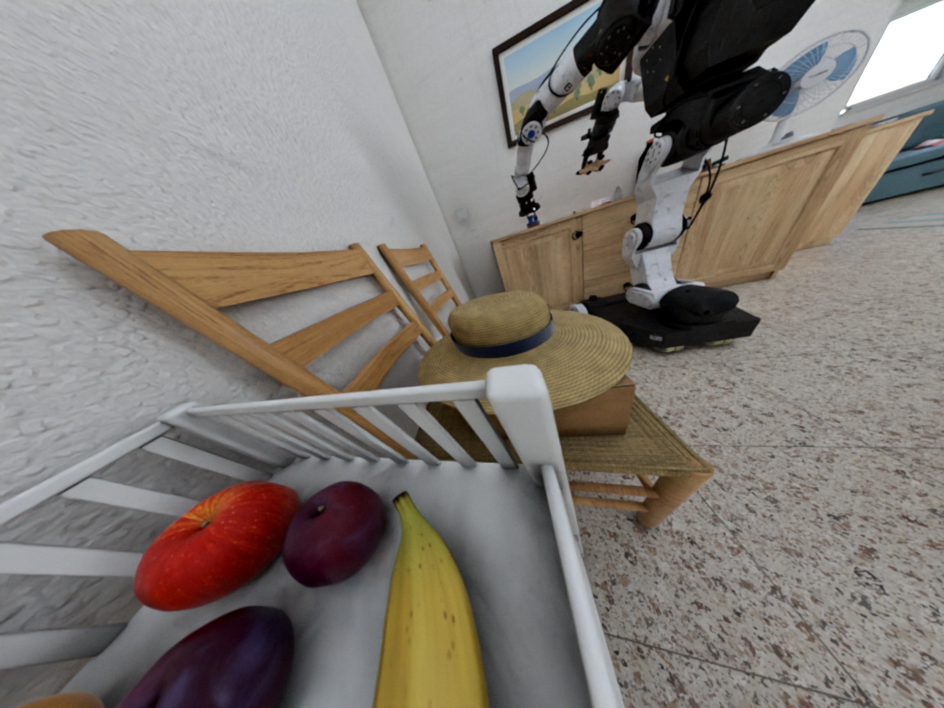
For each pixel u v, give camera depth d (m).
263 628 0.084
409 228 0.822
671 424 0.618
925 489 0.382
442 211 1.531
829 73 0.777
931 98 1.882
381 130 0.825
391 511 0.137
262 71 0.358
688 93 0.574
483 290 1.926
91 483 0.122
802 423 0.527
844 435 0.483
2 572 0.098
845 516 0.380
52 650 0.103
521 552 0.102
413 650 0.066
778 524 0.394
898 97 1.892
